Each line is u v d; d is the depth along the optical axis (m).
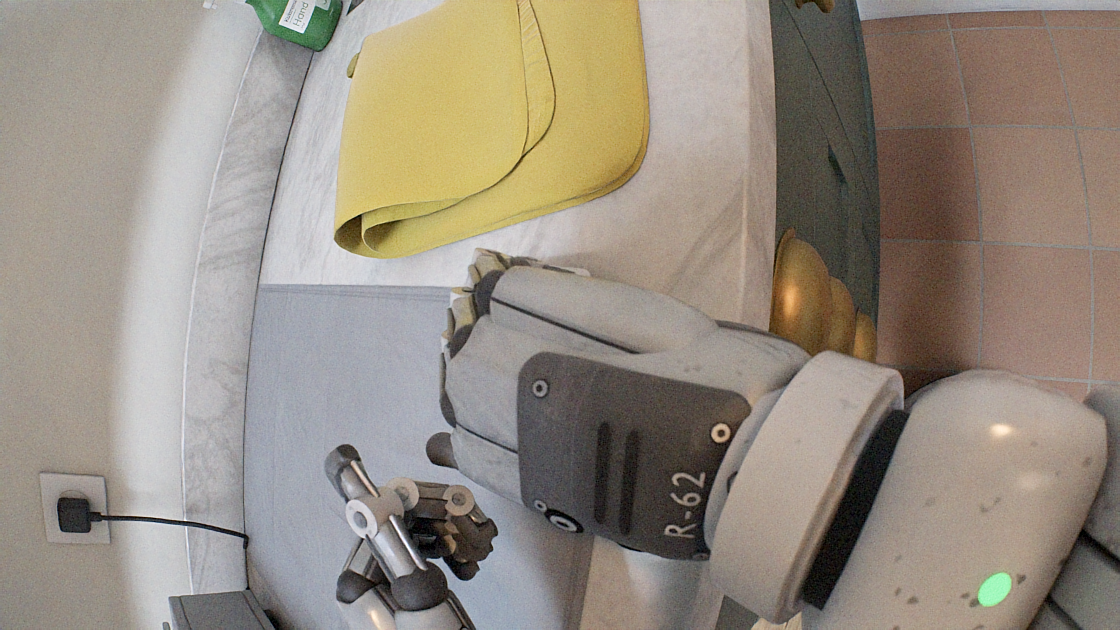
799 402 0.060
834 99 0.420
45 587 0.300
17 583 0.273
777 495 0.055
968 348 0.725
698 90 0.177
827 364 0.065
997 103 0.691
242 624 0.373
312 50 0.531
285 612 0.398
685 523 0.073
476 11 0.271
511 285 0.091
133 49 0.373
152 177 0.420
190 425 0.453
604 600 0.175
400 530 0.114
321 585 0.339
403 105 0.258
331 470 0.116
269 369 0.451
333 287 0.360
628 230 0.192
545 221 0.221
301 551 0.368
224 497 0.480
